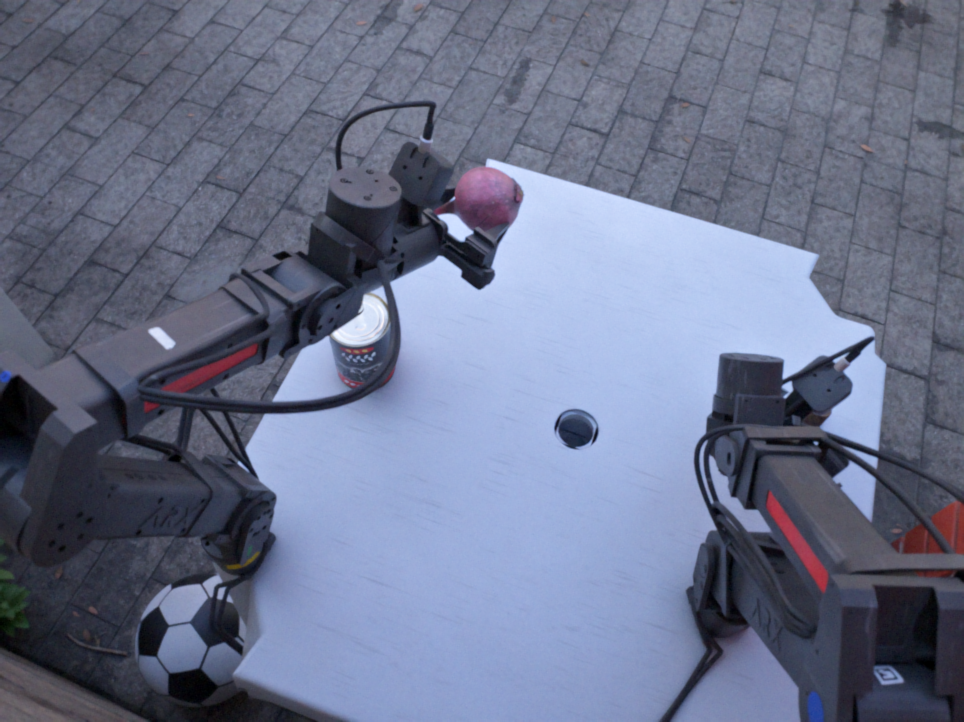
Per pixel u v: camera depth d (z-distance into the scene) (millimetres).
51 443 462
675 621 829
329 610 819
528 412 953
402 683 785
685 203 2171
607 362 995
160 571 1578
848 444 723
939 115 2420
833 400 774
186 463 687
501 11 2588
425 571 845
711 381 987
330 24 2515
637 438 941
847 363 772
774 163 2271
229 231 2049
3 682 789
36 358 1752
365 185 663
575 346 1005
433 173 692
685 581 852
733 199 2188
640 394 973
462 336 1006
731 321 1037
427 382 968
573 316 1030
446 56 2456
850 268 2076
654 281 1066
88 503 506
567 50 2498
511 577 846
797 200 2198
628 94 2400
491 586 840
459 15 2567
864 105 2429
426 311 1024
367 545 858
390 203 653
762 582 593
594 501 896
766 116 2377
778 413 740
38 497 472
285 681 780
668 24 2595
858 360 1013
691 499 902
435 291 1041
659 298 1052
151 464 641
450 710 773
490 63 2447
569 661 803
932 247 2130
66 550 512
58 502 479
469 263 764
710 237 1112
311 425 931
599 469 917
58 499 478
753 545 591
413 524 872
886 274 2071
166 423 1752
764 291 1066
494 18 2567
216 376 582
